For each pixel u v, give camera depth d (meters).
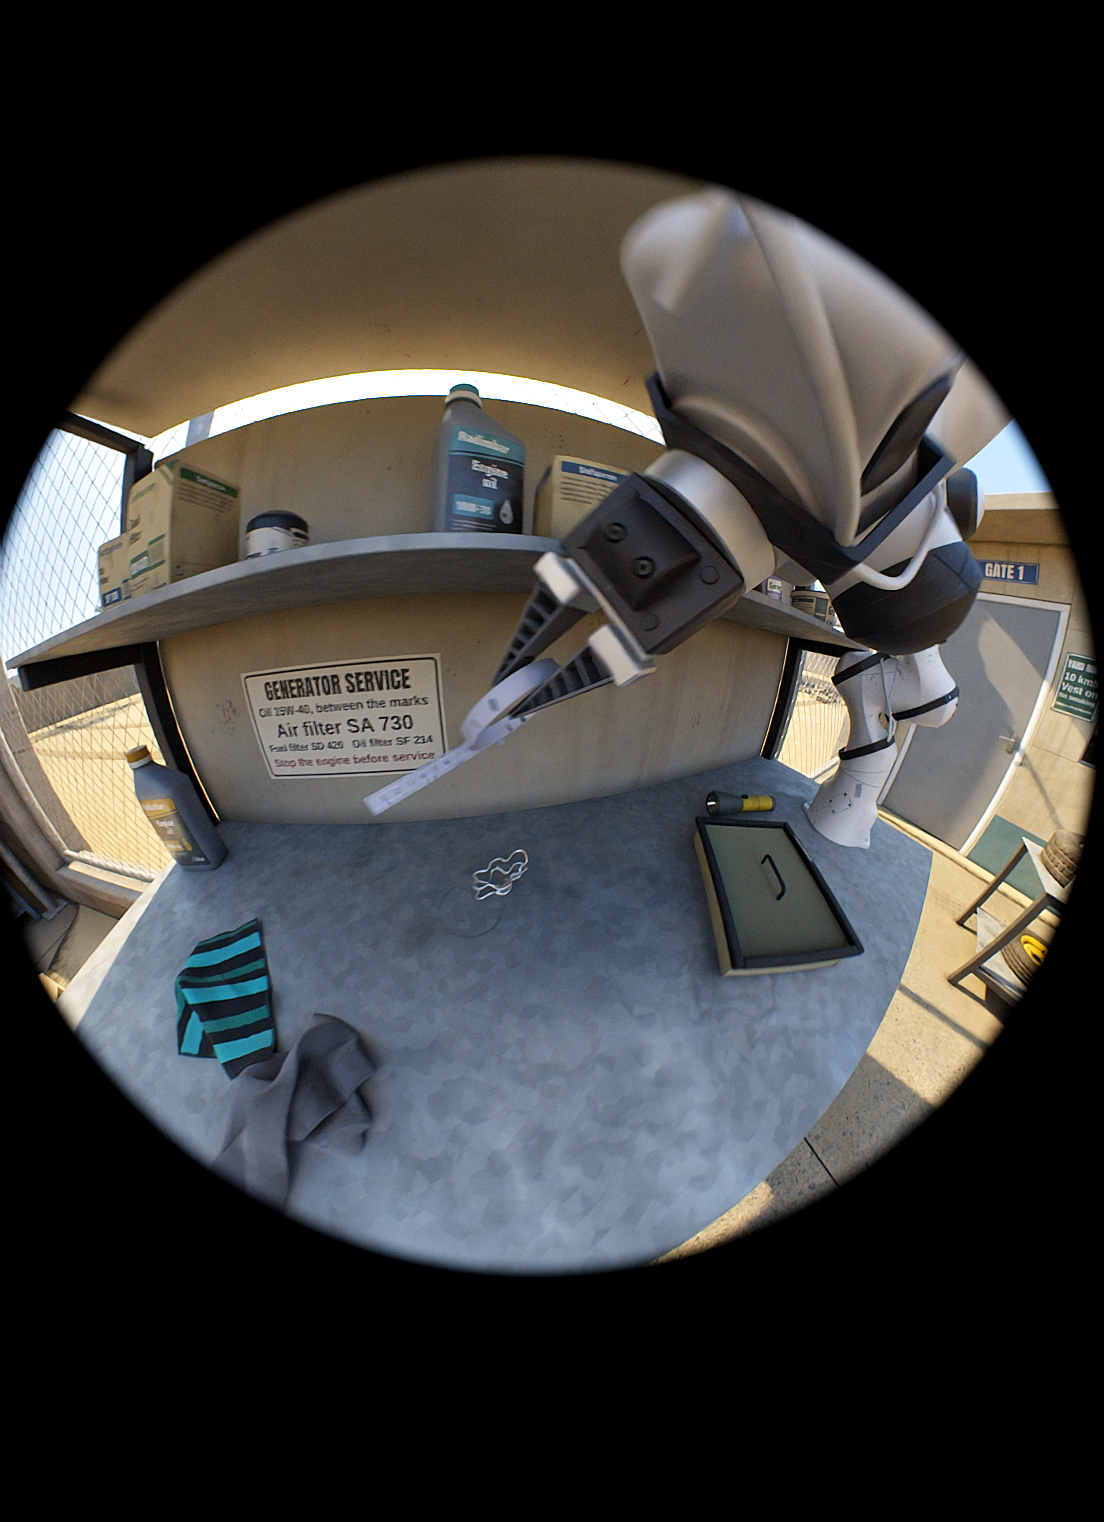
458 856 0.390
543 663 0.154
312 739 0.357
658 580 0.072
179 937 0.115
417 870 0.353
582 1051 0.139
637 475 0.075
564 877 0.360
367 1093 0.077
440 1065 0.119
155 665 0.202
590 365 0.218
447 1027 0.156
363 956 0.210
